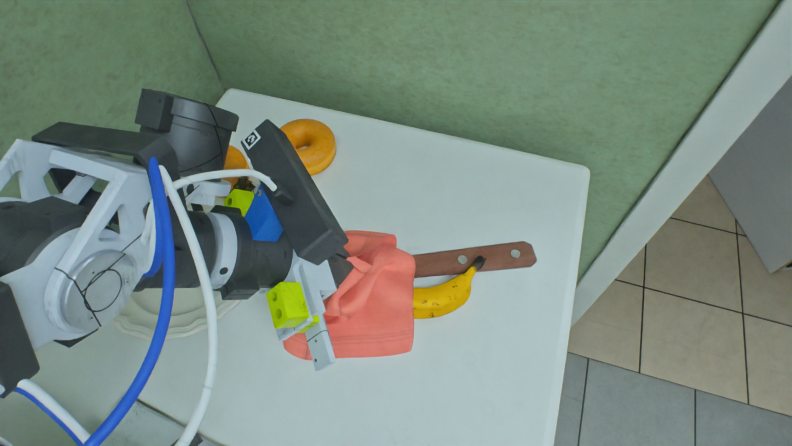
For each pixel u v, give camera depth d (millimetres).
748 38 474
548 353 501
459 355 503
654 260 1495
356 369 498
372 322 515
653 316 1392
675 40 502
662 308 1405
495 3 537
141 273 248
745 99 520
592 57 553
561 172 636
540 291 541
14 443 464
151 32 642
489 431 460
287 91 788
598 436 1215
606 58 548
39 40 493
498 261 554
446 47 610
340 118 705
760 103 517
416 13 582
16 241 205
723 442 1194
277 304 342
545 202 609
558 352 502
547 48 563
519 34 560
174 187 226
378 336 513
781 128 1340
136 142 231
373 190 628
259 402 482
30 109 504
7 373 185
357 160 658
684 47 505
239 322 531
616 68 555
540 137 689
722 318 1380
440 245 579
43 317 203
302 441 460
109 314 229
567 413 1250
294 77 753
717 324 1370
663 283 1450
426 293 509
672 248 1517
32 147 240
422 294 507
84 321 215
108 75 592
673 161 629
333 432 464
